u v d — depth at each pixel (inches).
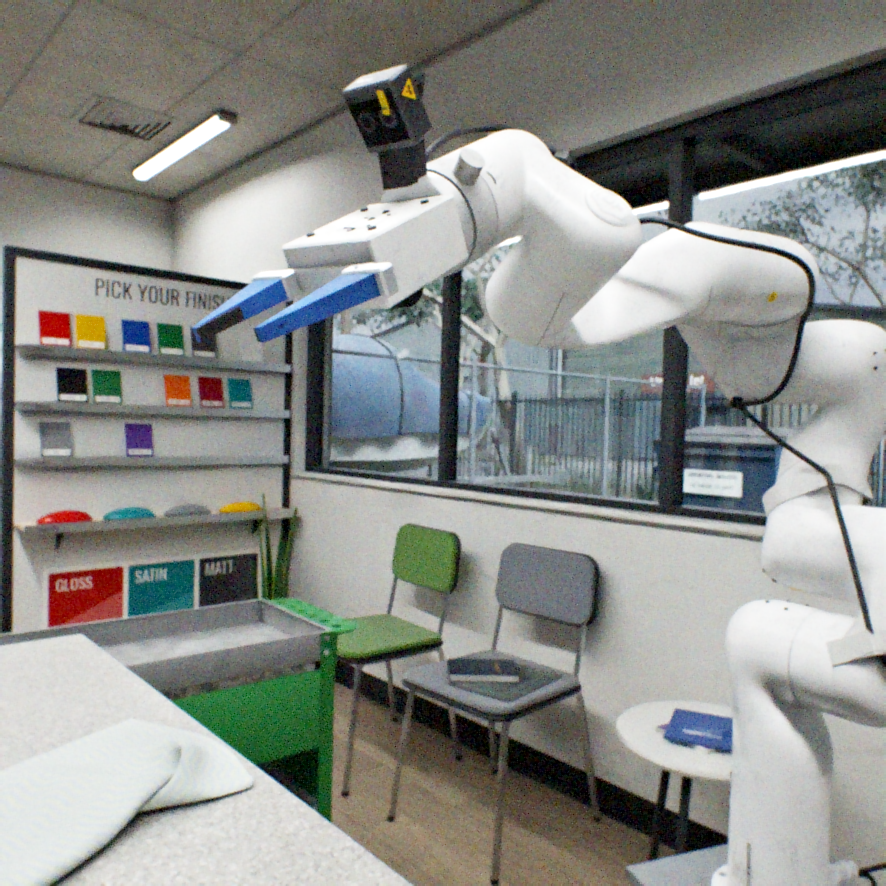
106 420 129.06
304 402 152.59
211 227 181.36
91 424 127.47
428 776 102.72
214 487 142.44
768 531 30.90
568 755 98.54
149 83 130.40
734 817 30.38
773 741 28.90
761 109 81.57
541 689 85.82
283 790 24.02
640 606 90.27
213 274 180.48
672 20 87.10
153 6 106.01
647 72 89.62
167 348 134.40
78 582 127.03
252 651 58.34
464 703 82.61
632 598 91.13
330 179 141.76
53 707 30.37
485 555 110.27
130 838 21.05
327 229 18.96
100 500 128.90
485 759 108.43
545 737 101.53
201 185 185.56
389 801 95.63
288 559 138.36
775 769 28.83
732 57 81.57
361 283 16.10
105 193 188.70
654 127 90.29
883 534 26.97
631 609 91.23
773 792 28.87
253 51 118.17
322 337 152.77
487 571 109.95
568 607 92.98
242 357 143.75
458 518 114.70
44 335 121.15
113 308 129.12
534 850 85.37
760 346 31.15
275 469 150.82
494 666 90.35
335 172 140.47
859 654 26.04
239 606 71.58
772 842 28.90
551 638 100.75
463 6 103.99
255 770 25.34
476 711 81.27
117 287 129.43
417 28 110.06
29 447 121.36
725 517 84.64
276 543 151.60
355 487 135.43
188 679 55.22
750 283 25.72
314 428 152.33
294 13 106.88
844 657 26.50
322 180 143.87
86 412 126.88
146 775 22.50
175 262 198.09
